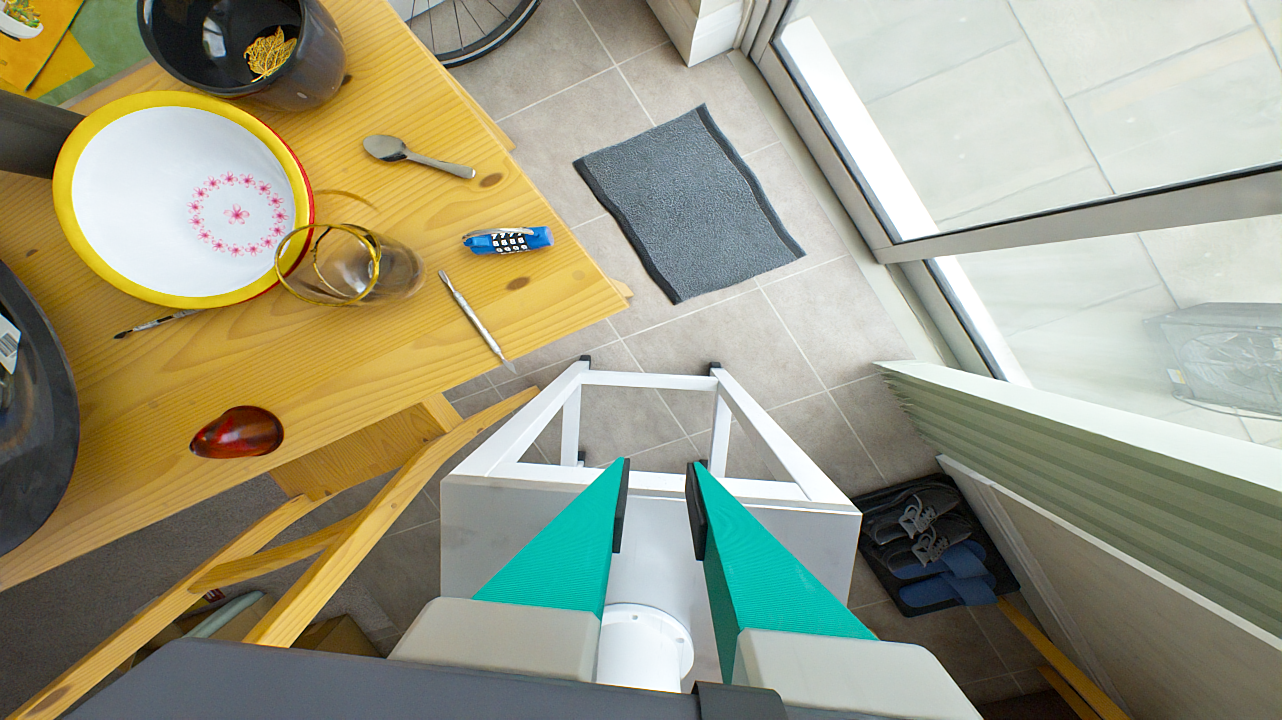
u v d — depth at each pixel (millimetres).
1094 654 942
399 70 306
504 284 323
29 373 306
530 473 392
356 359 344
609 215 1029
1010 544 963
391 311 335
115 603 1350
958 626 1112
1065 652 1058
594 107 994
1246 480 397
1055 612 967
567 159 1017
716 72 959
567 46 978
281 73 257
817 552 347
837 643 52
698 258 1020
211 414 364
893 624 1128
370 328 339
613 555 364
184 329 353
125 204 312
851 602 1129
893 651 51
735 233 1004
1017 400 634
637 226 1021
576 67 984
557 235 314
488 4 979
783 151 972
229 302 293
